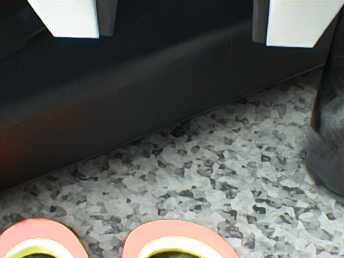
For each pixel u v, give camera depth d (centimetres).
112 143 33.0
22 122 29.9
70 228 31.8
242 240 32.3
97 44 31.9
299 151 35.3
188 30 32.8
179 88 33.2
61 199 32.6
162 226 31.4
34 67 30.8
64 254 30.4
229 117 36.1
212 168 34.3
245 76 34.9
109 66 31.3
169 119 34.0
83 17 14.0
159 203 32.9
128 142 33.7
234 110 36.3
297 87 37.5
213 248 31.0
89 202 32.6
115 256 31.3
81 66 31.1
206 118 35.9
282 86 37.5
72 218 32.1
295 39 14.2
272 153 35.1
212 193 33.5
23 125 29.9
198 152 34.7
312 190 34.1
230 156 34.7
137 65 31.6
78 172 33.5
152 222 31.5
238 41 33.4
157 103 33.0
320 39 36.1
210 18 33.4
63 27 14.3
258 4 13.8
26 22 31.8
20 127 29.9
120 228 32.0
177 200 33.1
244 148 35.1
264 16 14.0
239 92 35.3
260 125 35.9
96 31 14.3
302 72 37.0
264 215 33.1
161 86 32.5
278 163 34.8
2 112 29.5
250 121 36.0
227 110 36.3
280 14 13.7
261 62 34.9
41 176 32.2
